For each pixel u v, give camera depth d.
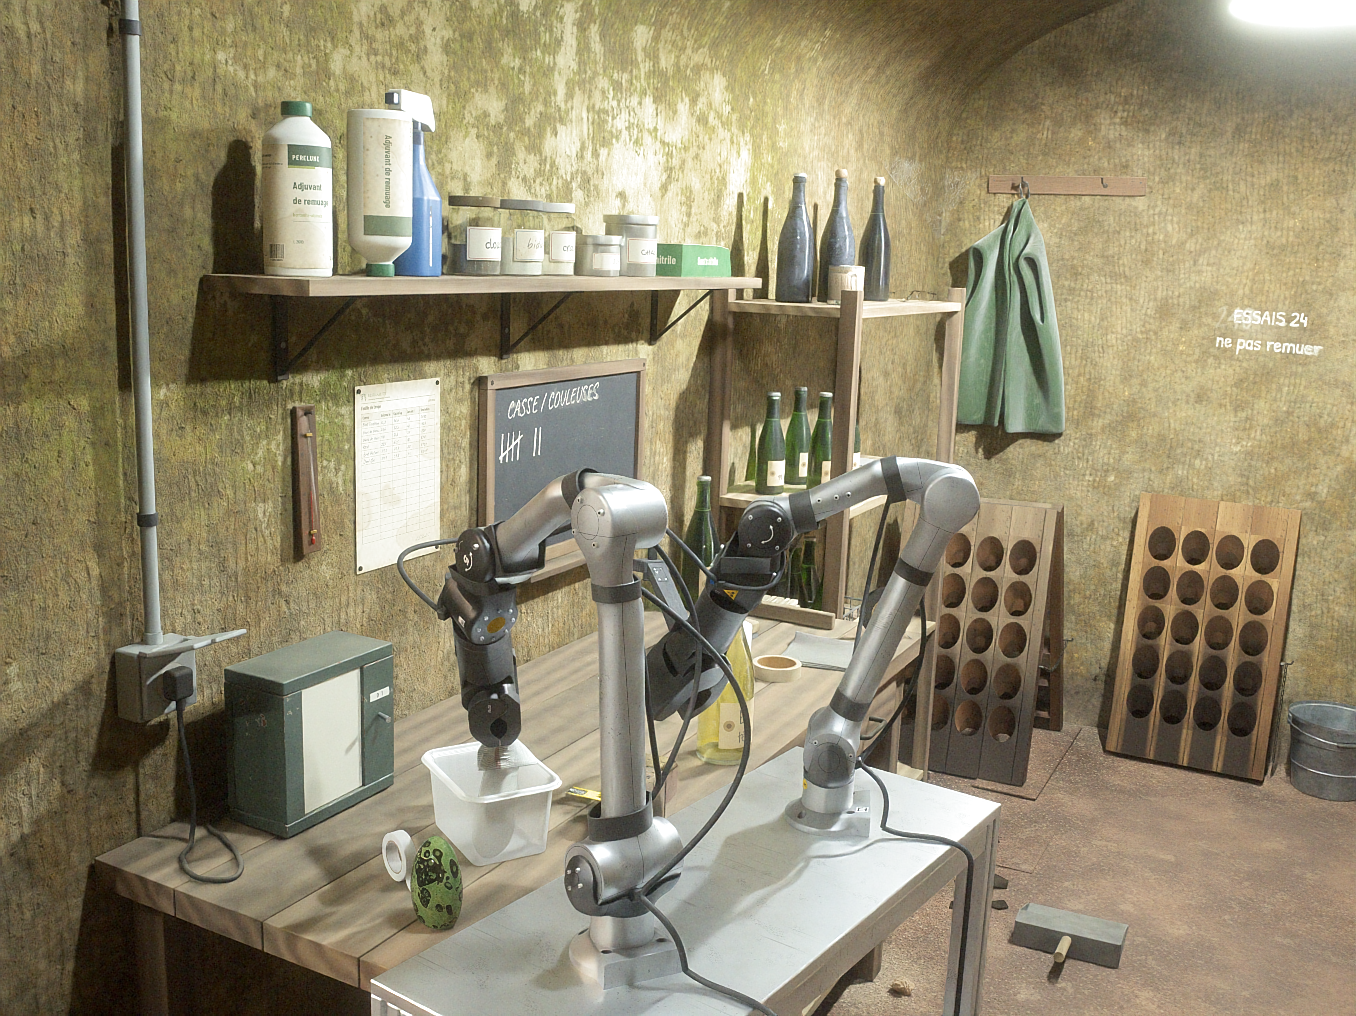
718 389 3.059
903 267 4.244
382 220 1.770
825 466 3.152
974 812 1.701
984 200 4.469
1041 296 4.310
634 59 2.587
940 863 1.580
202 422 1.741
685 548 1.609
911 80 3.904
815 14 3.124
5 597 1.505
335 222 1.908
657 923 1.391
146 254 1.624
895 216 4.111
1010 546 4.104
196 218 1.686
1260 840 3.691
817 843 1.596
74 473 1.571
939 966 2.977
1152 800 3.953
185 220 1.671
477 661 1.488
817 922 1.405
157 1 1.583
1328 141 3.943
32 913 1.590
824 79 3.424
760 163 3.168
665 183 2.771
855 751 1.597
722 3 2.766
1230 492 4.245
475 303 2.235
